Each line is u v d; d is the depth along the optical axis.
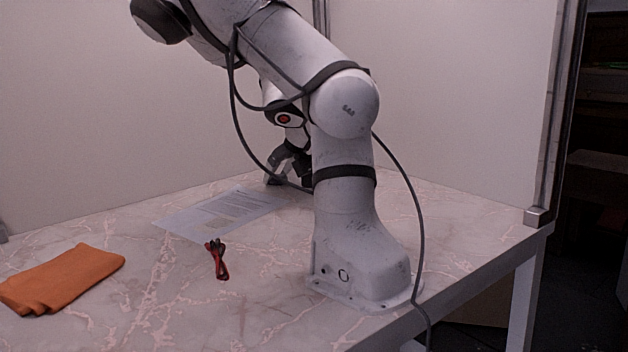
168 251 0.944
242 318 0.714
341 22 1.401
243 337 0.670
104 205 1.179
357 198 0.738
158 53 1.172
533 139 0.992
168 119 1.231
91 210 1.161
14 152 1.024
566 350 1.705
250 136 1.407
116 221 1.110
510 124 1.027
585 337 1.767
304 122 1.067
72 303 0.777
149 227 1.066
